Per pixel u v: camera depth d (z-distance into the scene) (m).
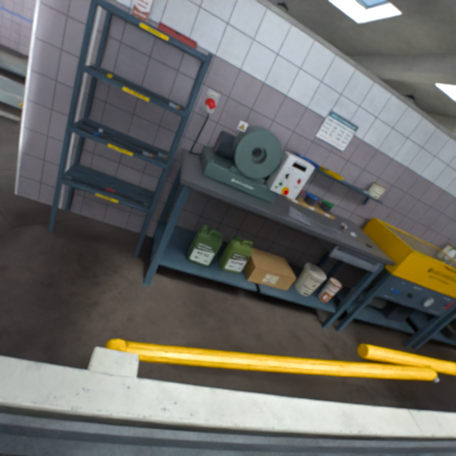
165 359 0.514
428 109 7.427
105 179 2.098
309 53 1.894
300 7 5.503
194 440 0.408
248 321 2.181
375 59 5.795
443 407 2.360
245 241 2.151
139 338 1.624
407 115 2.212
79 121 1.813
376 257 2.091
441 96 5.986
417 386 2.454
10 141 2.799
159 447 0.432
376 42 5.188
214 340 1.868
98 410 0.374
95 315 1.617
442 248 3.098
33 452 0.358
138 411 0.396
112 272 1.961
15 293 1.497
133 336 1.617
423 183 2.587
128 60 1.793
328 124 2.171
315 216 2.210
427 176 2.550
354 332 2.747
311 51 1.889
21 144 1.982
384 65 5.469
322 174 2.410
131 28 1.702
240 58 1.864
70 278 1.752
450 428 0.662
